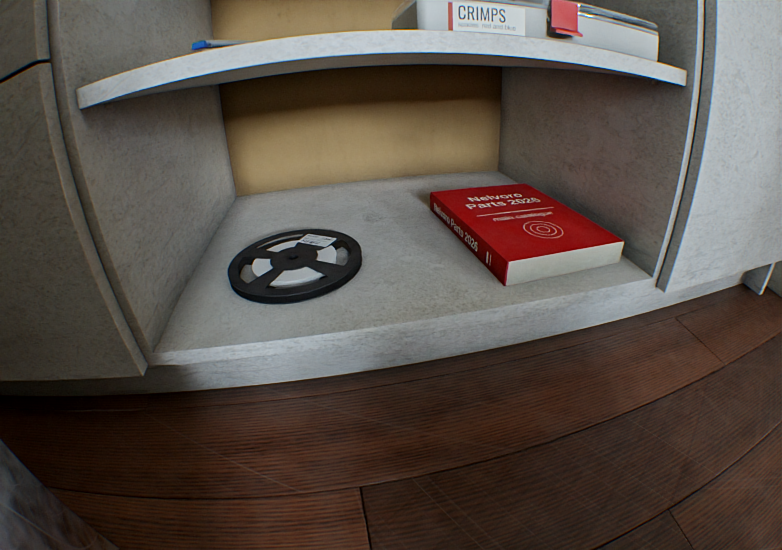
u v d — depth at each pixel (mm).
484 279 432
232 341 347
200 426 376
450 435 370
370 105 719
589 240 443
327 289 422
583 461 324
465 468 334
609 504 276
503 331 472
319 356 432
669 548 220
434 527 282
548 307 399
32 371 283
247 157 719
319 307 394
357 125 735
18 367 276
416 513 295
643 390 392
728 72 268
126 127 299
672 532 233
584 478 307
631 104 399
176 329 363
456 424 382
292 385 438
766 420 304
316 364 438
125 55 280
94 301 266
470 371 451
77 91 206
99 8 215
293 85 668
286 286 428
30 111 176
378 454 353
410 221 588
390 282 433
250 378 430
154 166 368
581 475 310
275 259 468
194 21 474
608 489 291
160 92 376
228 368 416
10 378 280
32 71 162
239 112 670
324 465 341
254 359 417
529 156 692
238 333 358
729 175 338
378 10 623
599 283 413
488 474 326
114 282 282
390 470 336
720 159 323
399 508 300
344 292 418
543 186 661
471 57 338
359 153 766
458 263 467
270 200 715
